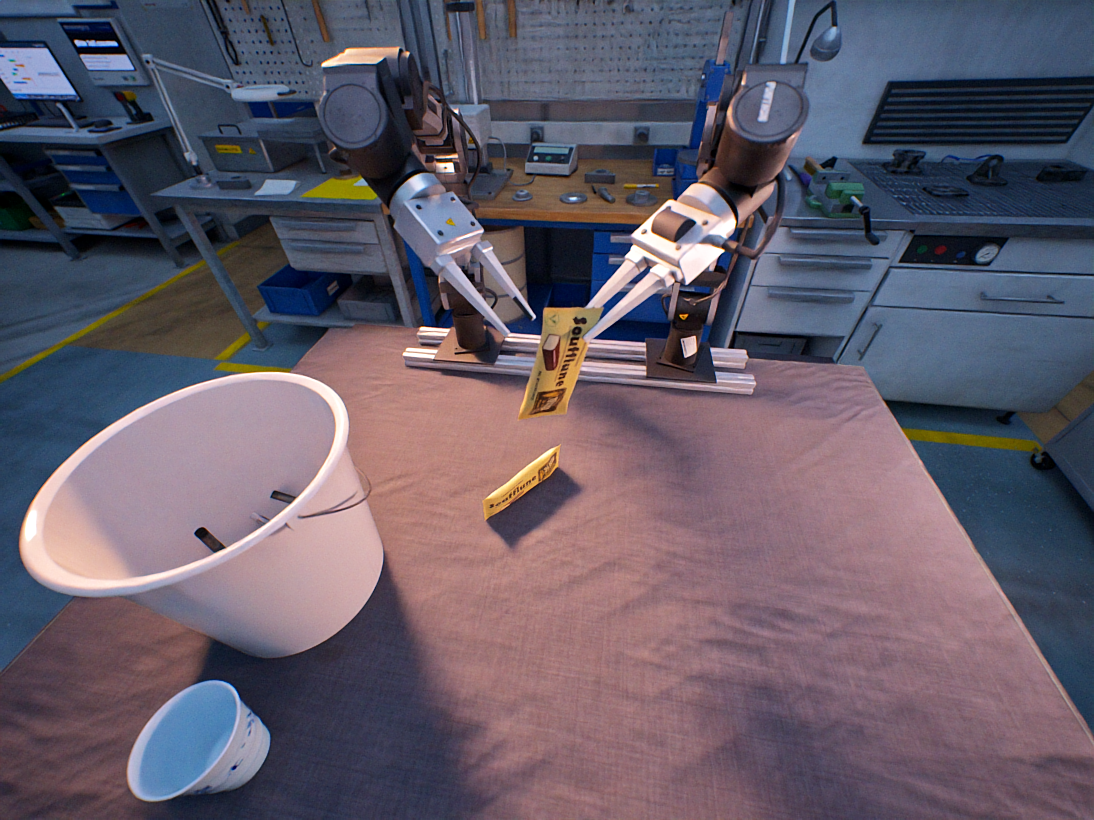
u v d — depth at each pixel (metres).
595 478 0.733
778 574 0.604
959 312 1.612
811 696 0.499
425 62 2.126
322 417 0.551
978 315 1.608
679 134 2.012
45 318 2.835
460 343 0.946
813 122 1.916
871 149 1.947
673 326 0.851
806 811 0.430
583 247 2.612
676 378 0.865
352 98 0.369
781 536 0.646
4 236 3.551
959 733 0.473
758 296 1.699
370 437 0.816
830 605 0.572
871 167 1.879
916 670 0.516
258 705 0.506
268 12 1.969
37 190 3.785
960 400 1.859
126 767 0.470
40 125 2.944
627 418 0.836
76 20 2.802
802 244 1.543
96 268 3.377
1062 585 1.420
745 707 0.493
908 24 1.672
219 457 0.572
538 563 0.624
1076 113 1.746
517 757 0.465
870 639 0.541
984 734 0.472
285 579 0.438
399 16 1.899
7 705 0.516
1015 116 1.783
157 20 2.983
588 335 0.423
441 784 0.451
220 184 1.924
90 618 0.586
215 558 0.358
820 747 0.466
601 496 0.706
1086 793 0.437
